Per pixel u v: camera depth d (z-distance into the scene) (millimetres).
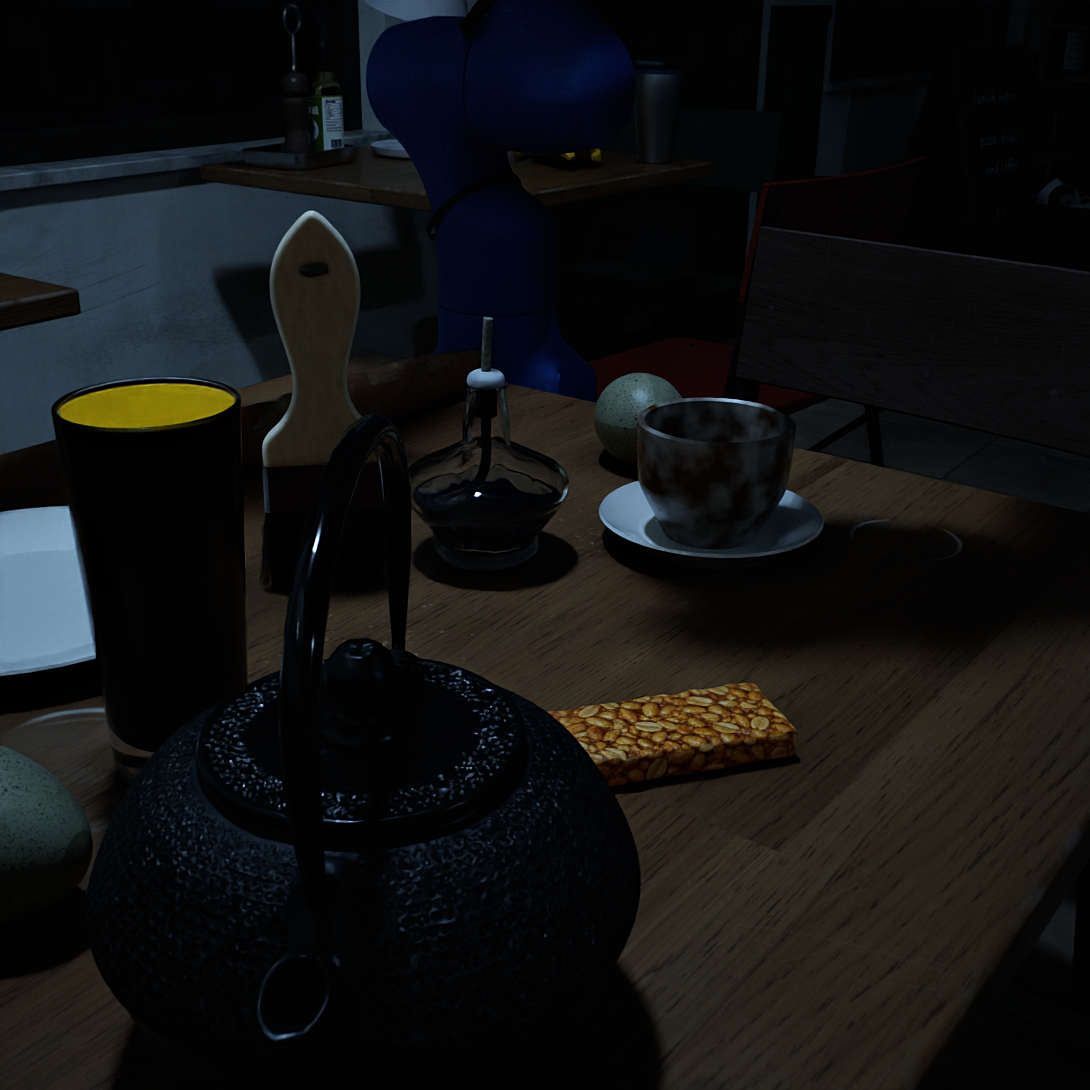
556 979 325
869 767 532
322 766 345
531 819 339
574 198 2129
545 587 690
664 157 2393
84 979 415
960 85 4246
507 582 695
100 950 338
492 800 341
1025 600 680
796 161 4414
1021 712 574
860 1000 409
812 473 857
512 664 611
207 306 2582
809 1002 408
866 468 867
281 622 650
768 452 691
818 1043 392
